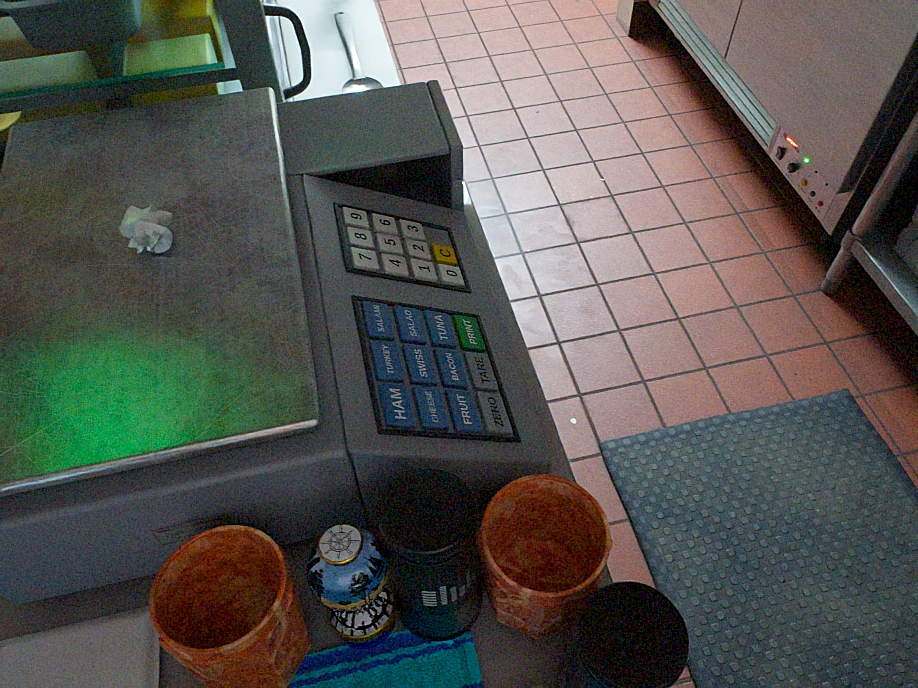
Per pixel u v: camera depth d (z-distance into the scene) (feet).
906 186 5.794
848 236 5.768
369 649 1.646
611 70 8.311
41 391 1.509
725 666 4.432
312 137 2.138
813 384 5.690
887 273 5.500
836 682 4.369
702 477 5.195
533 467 1.754
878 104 5.084
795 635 4.535
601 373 5.781
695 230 6.735
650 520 5.005
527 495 1.628
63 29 2.753
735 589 4.712
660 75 8.238
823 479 5.172
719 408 5.570
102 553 1.589
